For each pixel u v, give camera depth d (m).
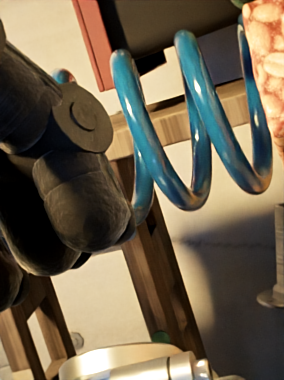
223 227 0.812
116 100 0.798
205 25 0.512
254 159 0.420
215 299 0.831
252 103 0.430
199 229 0.816
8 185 0.173
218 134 0.362
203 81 0.363
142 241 0.531
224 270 0.822
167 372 0.337
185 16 0.510
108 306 0.850
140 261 0.532
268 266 0.815
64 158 0.156
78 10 0.506
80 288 0.850
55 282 0.853
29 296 0.591
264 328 0.831
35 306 0.597
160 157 0.370
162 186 0.377
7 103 0.152
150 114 0.535
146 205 0.422
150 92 0.791
